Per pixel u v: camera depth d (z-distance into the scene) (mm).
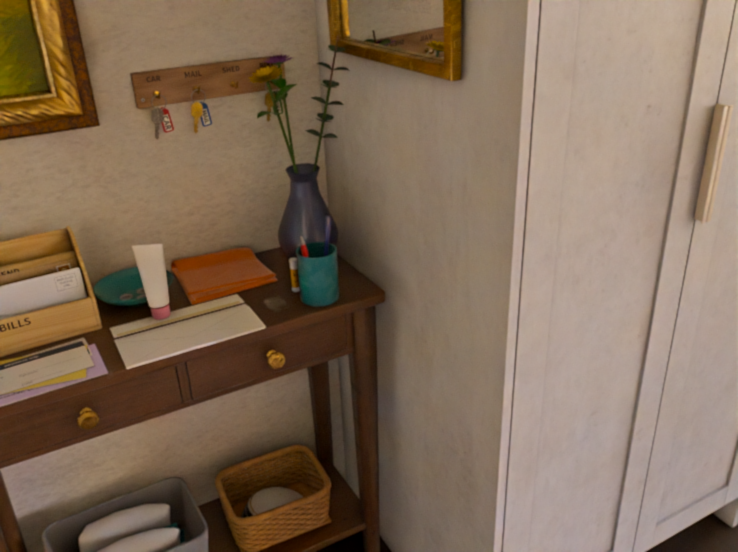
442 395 1320
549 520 1361
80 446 1507
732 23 1065
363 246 1466
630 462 1415
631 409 1354
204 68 1317
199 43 1310
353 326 1355
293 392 1739
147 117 1315
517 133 944
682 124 1107
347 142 1411
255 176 1468
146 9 1243
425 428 1420
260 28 1355
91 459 1532
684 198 1171
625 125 1044
